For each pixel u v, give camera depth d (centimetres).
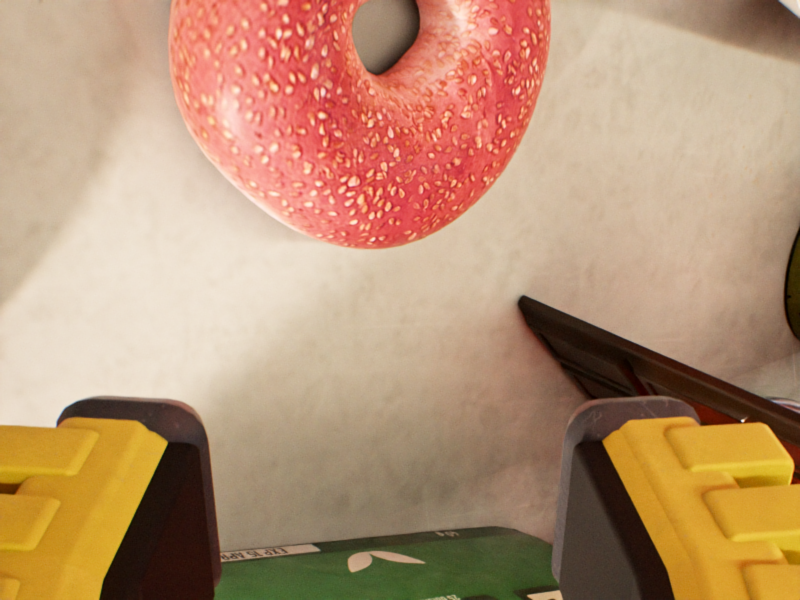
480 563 33.3
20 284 23.6
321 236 25.8
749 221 39.7
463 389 33.5
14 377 24.3
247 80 22.5
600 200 34.3
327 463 31.1
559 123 31.9
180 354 26.8
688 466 10.6
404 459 33.0
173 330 26.4
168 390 26.9
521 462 36.6
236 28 22.1
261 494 30.0
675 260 37.8
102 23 22.7
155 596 9.6
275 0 22.1
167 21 23.5
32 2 21.7
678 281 38.3
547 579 33.5
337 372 30.1
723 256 39.5
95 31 22.6
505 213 31.9
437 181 26.5
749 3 35.3
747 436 11.1
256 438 29.2
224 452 28.7
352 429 31.2
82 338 25.0
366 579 30.2
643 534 10.0
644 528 10.1
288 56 22.6
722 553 9.6
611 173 34.1
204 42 22.3
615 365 31.4
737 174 38.2
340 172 24.4
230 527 29.7
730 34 35.3
